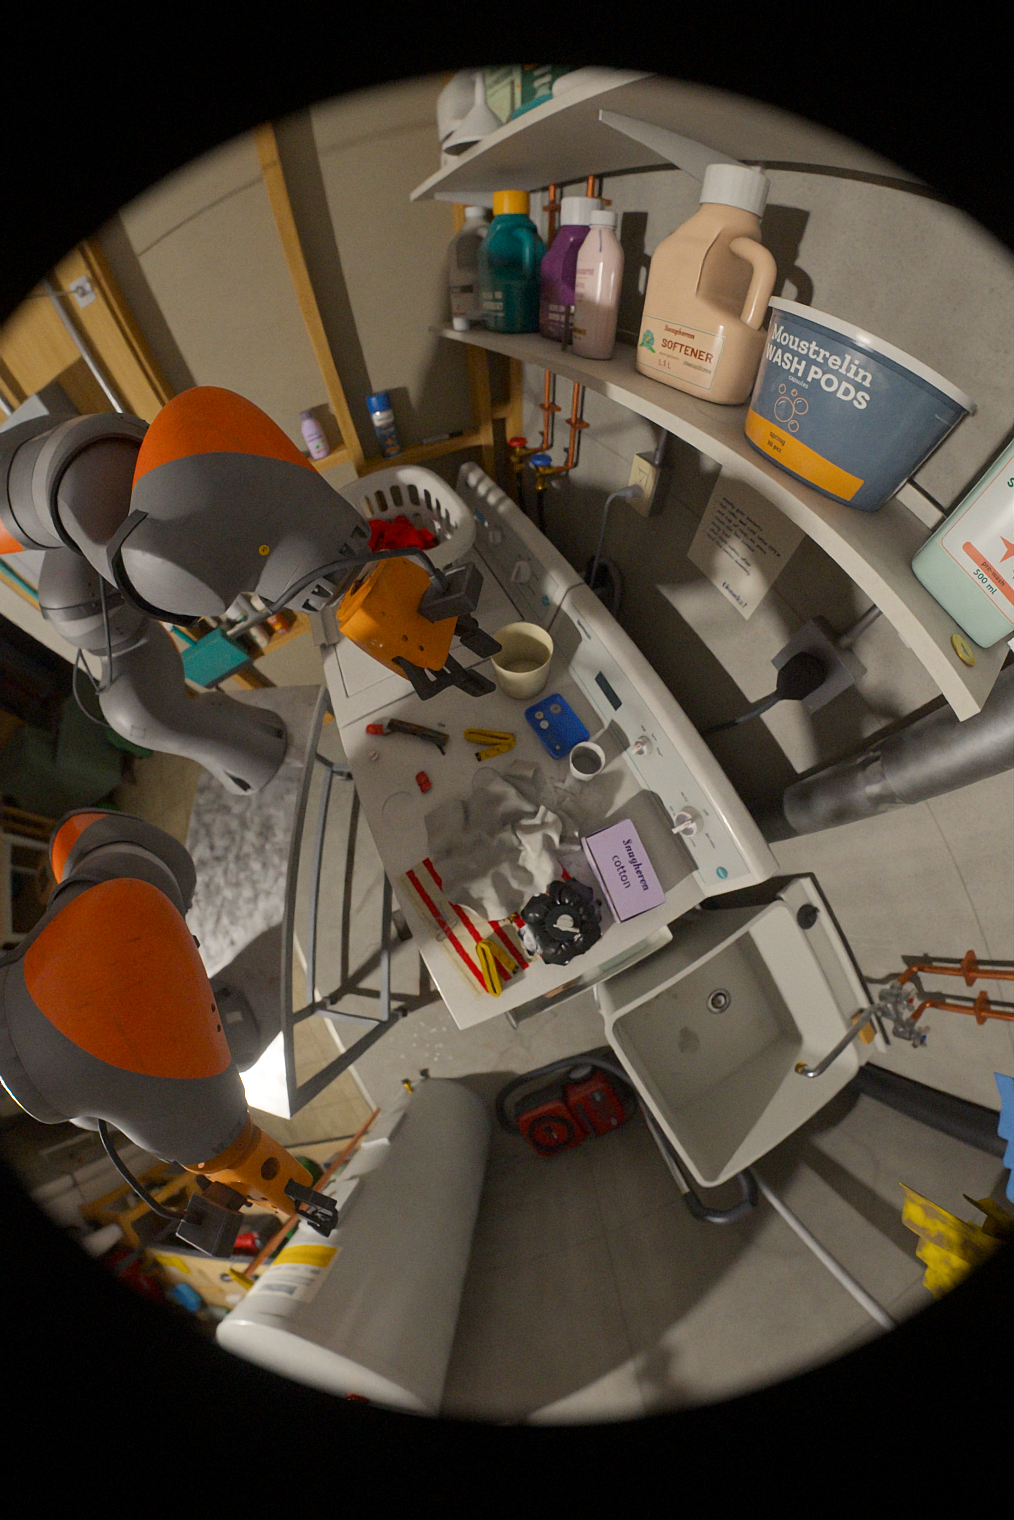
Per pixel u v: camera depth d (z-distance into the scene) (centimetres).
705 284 17.3
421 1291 23.8
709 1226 40.7
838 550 19.3
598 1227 52.7
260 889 66.4
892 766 34.5
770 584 51.5
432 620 31.1
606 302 25.4
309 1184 14.9
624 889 58.8
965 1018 31.1
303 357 50.7
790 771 65.8
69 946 8.1
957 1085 29.8
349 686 79.4
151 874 22.6
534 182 20.2
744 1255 28.3
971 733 23.1
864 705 44.2
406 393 72.9
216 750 61.0
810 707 50.5
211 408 12.2
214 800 73.5
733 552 55.2
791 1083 59.5
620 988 74.6
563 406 71.3
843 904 60.8
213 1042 13.5
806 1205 33.4
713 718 84.1
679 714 62.2
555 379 66.8
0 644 121.0
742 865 54.4
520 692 74.9
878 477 17.1
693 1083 75.6
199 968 14.8
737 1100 64.4
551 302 32.6
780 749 66.4
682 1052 79.7
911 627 16.7
